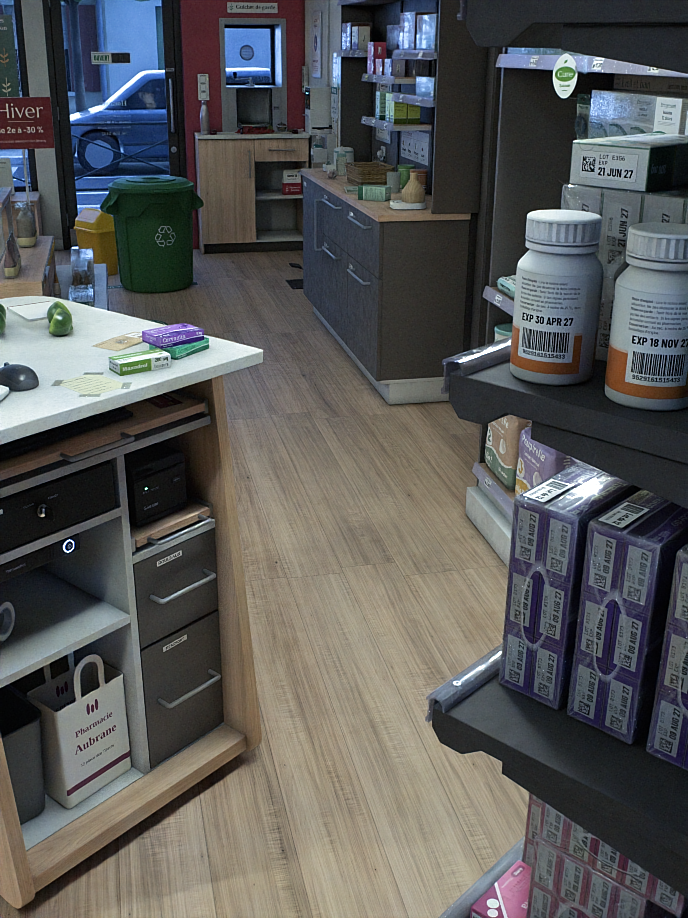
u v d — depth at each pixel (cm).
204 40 791.8
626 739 64.3
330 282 560.3
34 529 182.7
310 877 206.8
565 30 48.7
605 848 66.5
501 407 57.2
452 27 421.1
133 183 672.8
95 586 212.5
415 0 510.1
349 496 384.0
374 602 310.8
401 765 239.9
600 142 57.9
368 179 530.6
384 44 522.6
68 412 168.1
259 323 623.2
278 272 765.1
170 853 212.6
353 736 249.9
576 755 63.2
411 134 534.7
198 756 228.6
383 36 572.9
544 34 51.4
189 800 227.9
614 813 59.8
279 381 515.3
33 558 185.7
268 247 842.4
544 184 330.0
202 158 797.4
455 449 429.9
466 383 58.4
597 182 58.4
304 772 237.3
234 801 227.8
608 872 66.9
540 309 55.4
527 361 56.9
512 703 68.3
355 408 477.7
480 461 363.4
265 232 867.4
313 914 197.7
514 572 66.7
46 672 211.0
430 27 430.7
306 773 236.9
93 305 412.9
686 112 218.0
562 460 304.8
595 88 321.7
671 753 62.2
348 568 331.0
